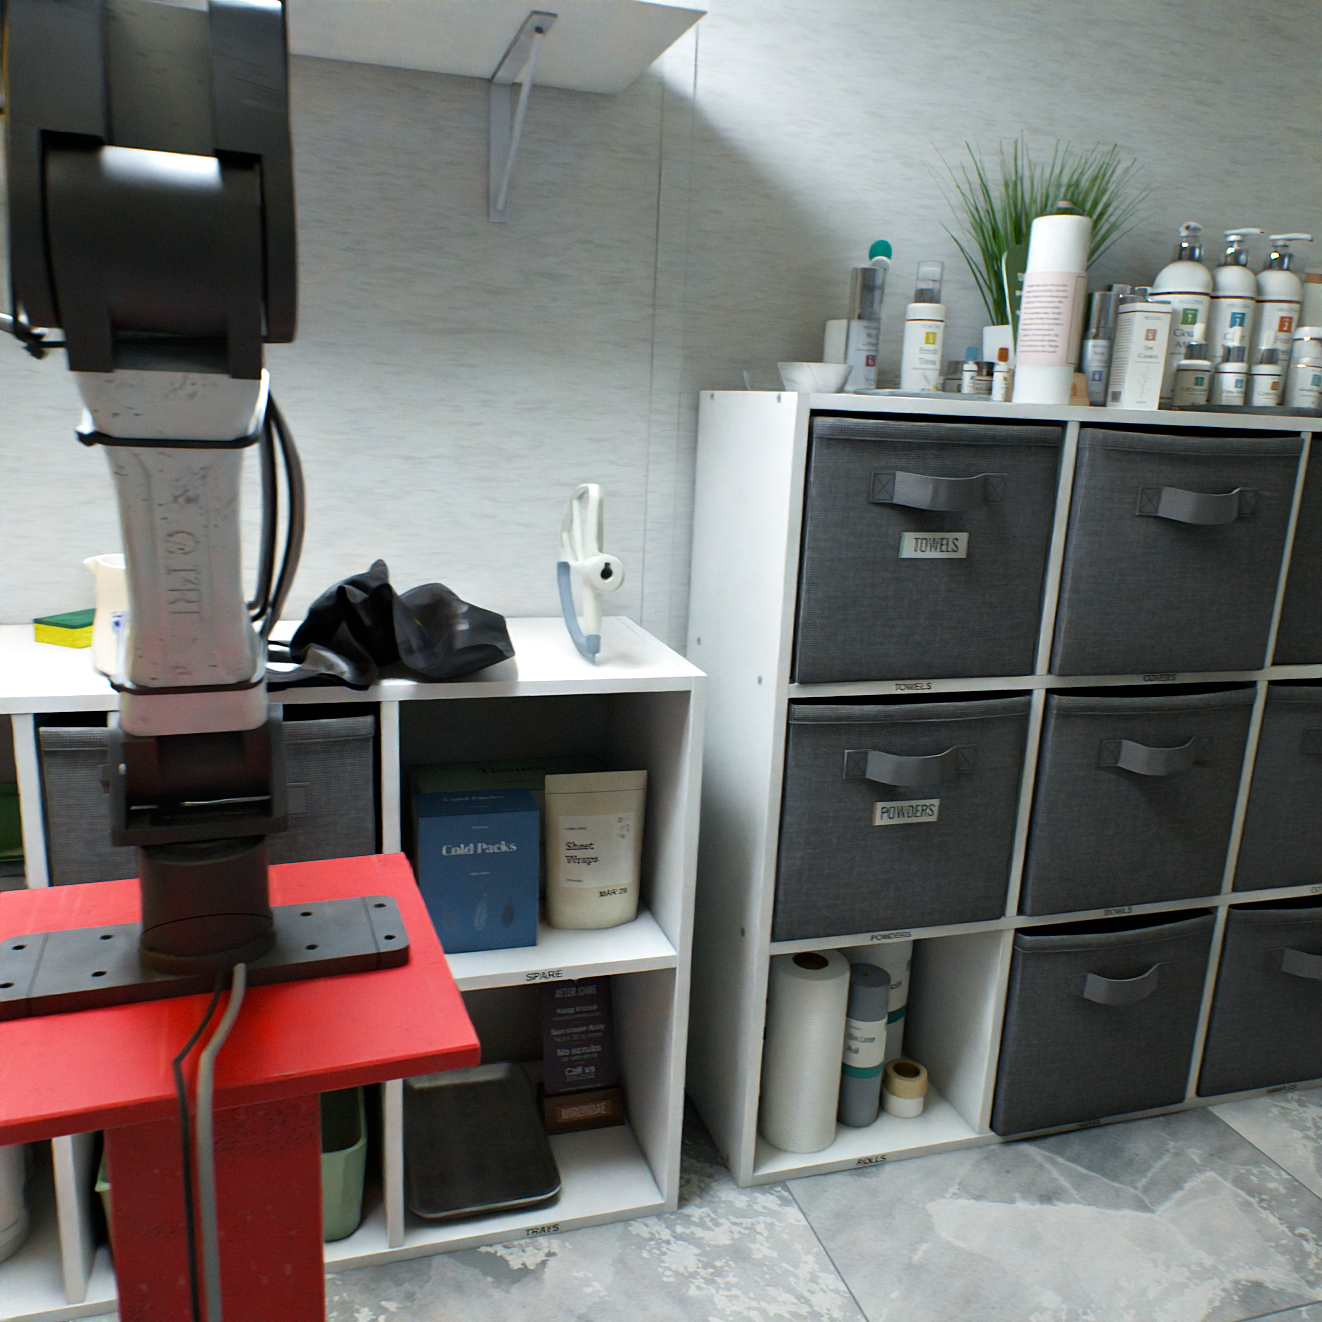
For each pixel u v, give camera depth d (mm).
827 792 1180
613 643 1214
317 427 1223
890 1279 1152
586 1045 1362
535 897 1148
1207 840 1350
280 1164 575
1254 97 1464
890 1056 1468
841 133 1315
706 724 1340
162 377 412
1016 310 1321
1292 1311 1134
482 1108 1369
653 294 1295
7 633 1132
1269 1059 1473
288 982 569
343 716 1267
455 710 1333
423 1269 1137
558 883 1189
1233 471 1216
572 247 1257
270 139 396
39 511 1162
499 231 1230
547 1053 1347
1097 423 1499
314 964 572
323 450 1230
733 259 1313
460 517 1291
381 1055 510
